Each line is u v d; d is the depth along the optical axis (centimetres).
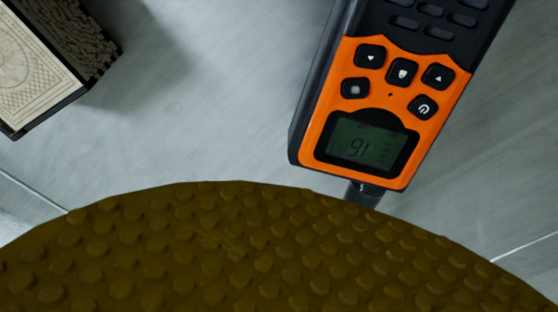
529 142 22.6
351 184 20.9
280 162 24.5
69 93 17.8
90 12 19.8
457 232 27.0
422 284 6.4
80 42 18.5
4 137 24.6
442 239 7.4
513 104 21.3
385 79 16.7
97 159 25.2
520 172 23.8
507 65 20.1
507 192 24.7
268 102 22.1
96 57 19.0
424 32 15.6
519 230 26.5
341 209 7.6
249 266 5.9
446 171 24.1
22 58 16.9
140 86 22.0
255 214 6.8
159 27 20.1
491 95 21.1
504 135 22.4
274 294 5.5
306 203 7.5
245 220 6.8
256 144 23.8
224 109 22.5
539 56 19.7
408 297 6.1
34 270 5.1
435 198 25.4
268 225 6.8
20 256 5.2
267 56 20.6
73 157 25.2
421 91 16.6
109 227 5.9
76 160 25.4
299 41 20.0
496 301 6.4
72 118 23.5
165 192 6.9
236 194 7.2
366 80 16.3
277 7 19.1
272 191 7.5
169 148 24.4
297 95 21.8
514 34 19.2
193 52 20.7
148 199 6.7
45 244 5.5
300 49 20.3
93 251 5.5
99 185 26.5
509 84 20.7
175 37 20.3
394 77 16.1
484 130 22.3
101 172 25.8
